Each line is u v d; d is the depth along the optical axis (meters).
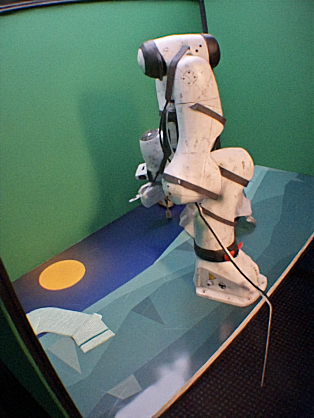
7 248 1.140
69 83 1.165
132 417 0.673
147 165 1.242
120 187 1.467
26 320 0.397
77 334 0.902
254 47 1.490
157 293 1.037
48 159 1.185
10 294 0.375
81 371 0.804
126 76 1.343
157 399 0.709
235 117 1.756
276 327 1.789
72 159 1.260
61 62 1.116
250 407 1.384
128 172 1.480
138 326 0.926
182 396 0.768
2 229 1.111
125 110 1.386
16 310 0.389
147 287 1.069
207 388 1.525
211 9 1.531
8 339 0.460
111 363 0.820
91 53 1.194
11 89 1.011
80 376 0.790
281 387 1.443
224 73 1.674
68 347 0.882
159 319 0.939
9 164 1.078
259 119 1.664
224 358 1.672
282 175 1.646
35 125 1.113
